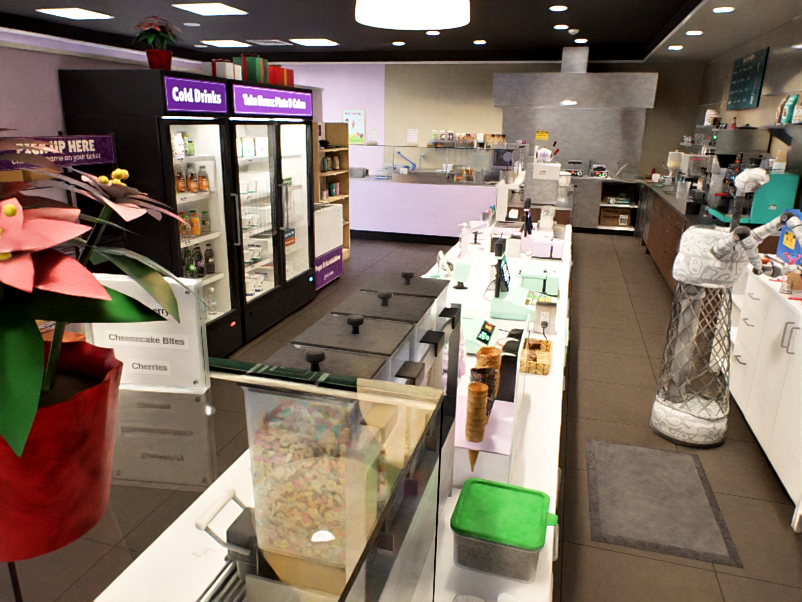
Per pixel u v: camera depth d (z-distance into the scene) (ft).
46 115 11.580
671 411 11.004
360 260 24.900
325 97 36.561
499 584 3.743
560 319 8.880
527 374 6.900
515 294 9.096
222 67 13.738
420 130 35.507
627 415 12.017
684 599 7.357
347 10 21.941
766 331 10.648
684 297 10.781
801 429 8.768
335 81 36.108
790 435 9.137
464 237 12.782
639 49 30.633
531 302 8.938
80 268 0.917
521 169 27.367
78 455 1.119
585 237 31.105
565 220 20.392
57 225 0.951
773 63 19.545
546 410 6.039
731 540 8.415
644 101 29.148
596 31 25.577
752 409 10.951
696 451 10.733
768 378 10.310
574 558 8.015
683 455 10.507
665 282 22.405
